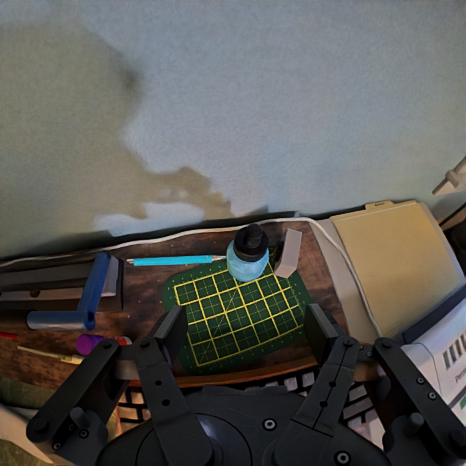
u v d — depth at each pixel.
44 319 0.135
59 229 0.239
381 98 0.146
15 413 0.105
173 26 0.086
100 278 0.189
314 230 0.306
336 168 0.239
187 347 0.198
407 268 0.261
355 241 0.291
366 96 0.145
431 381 0.111
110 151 0.161
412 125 0.175
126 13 0.071
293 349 0.198
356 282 0.254
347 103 0.153
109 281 0.210
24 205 0.180
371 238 0.294
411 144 0.206
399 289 0.243
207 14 0.083
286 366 0.174
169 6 0.074
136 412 0.130
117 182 0.196
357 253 0.279
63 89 0.098
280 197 0.277
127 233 0.286
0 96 0.076
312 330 0.098
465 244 0.337
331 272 0.267
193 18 0.084
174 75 0.118
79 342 0.127
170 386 0.051
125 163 0.178
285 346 0.198
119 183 0.198
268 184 0.248
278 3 0.078
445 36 0.070
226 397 0.052
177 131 0.161
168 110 0.142
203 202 0.257
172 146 0.174
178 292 0.233
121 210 0.237
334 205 0.325
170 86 0.125
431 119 0.164
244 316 0.218
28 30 0.052
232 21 0.089
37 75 0.080
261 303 0.226
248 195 0.261
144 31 0.085
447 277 0.243
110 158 0.168
